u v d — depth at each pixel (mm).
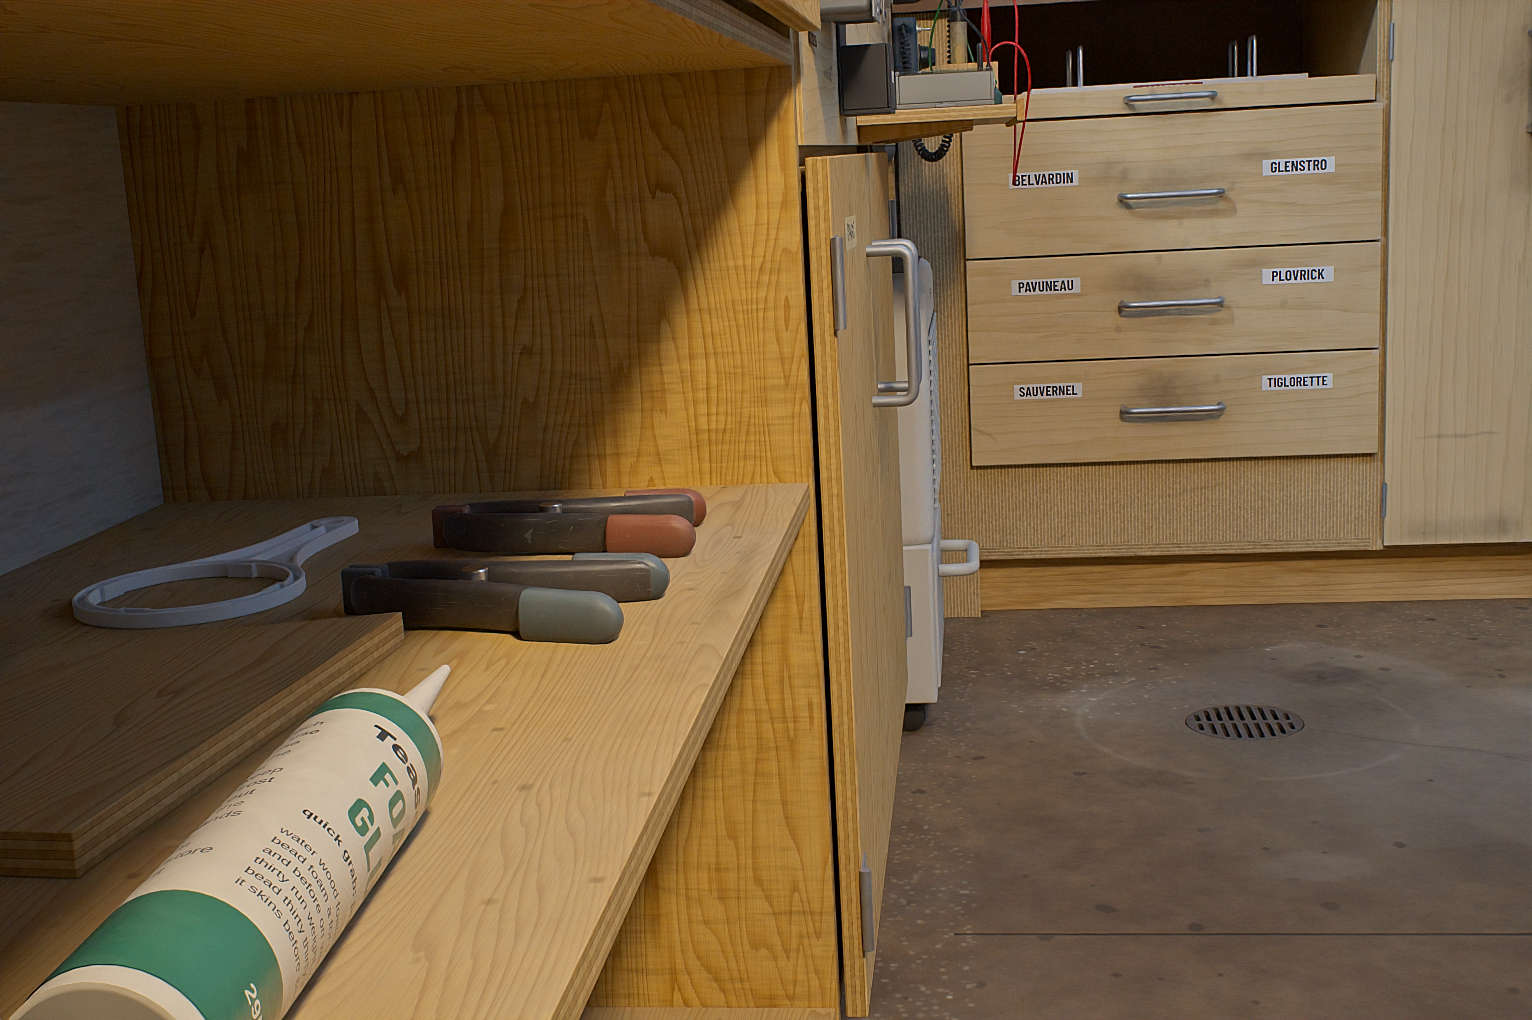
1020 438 2628
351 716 554
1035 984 1518
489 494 1188
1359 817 1845
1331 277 2529
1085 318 2581
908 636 2032
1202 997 1479
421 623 839
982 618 2700
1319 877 1703
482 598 825
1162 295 2562
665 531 963
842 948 1337
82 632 875
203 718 668
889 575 1712
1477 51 2446
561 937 499
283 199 1173
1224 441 2594
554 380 1176
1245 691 2279
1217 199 2526
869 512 1439
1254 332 2558
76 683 725
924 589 2125
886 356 1778
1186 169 2522
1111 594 2719
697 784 1223
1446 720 2128
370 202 1166
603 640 799
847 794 1224
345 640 769
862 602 1325
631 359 1167
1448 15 2440
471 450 1193
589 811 595
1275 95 2492
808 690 1200
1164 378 2586
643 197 1145
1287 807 1883
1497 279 2504
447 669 683
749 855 1229
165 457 1219
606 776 628
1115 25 3061
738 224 1141
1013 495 2665
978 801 1948
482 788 622
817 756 1209
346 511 1156
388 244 1171
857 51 1440
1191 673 2368
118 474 1162
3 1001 478
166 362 1205
